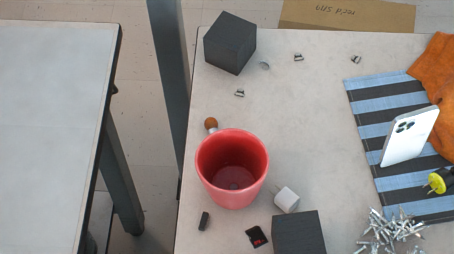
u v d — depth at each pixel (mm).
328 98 1159
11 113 1154
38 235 1040
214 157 1054
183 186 1079
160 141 2060
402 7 1663
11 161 1107
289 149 1109
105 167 1543
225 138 1031
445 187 1035
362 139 1113
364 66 1191
